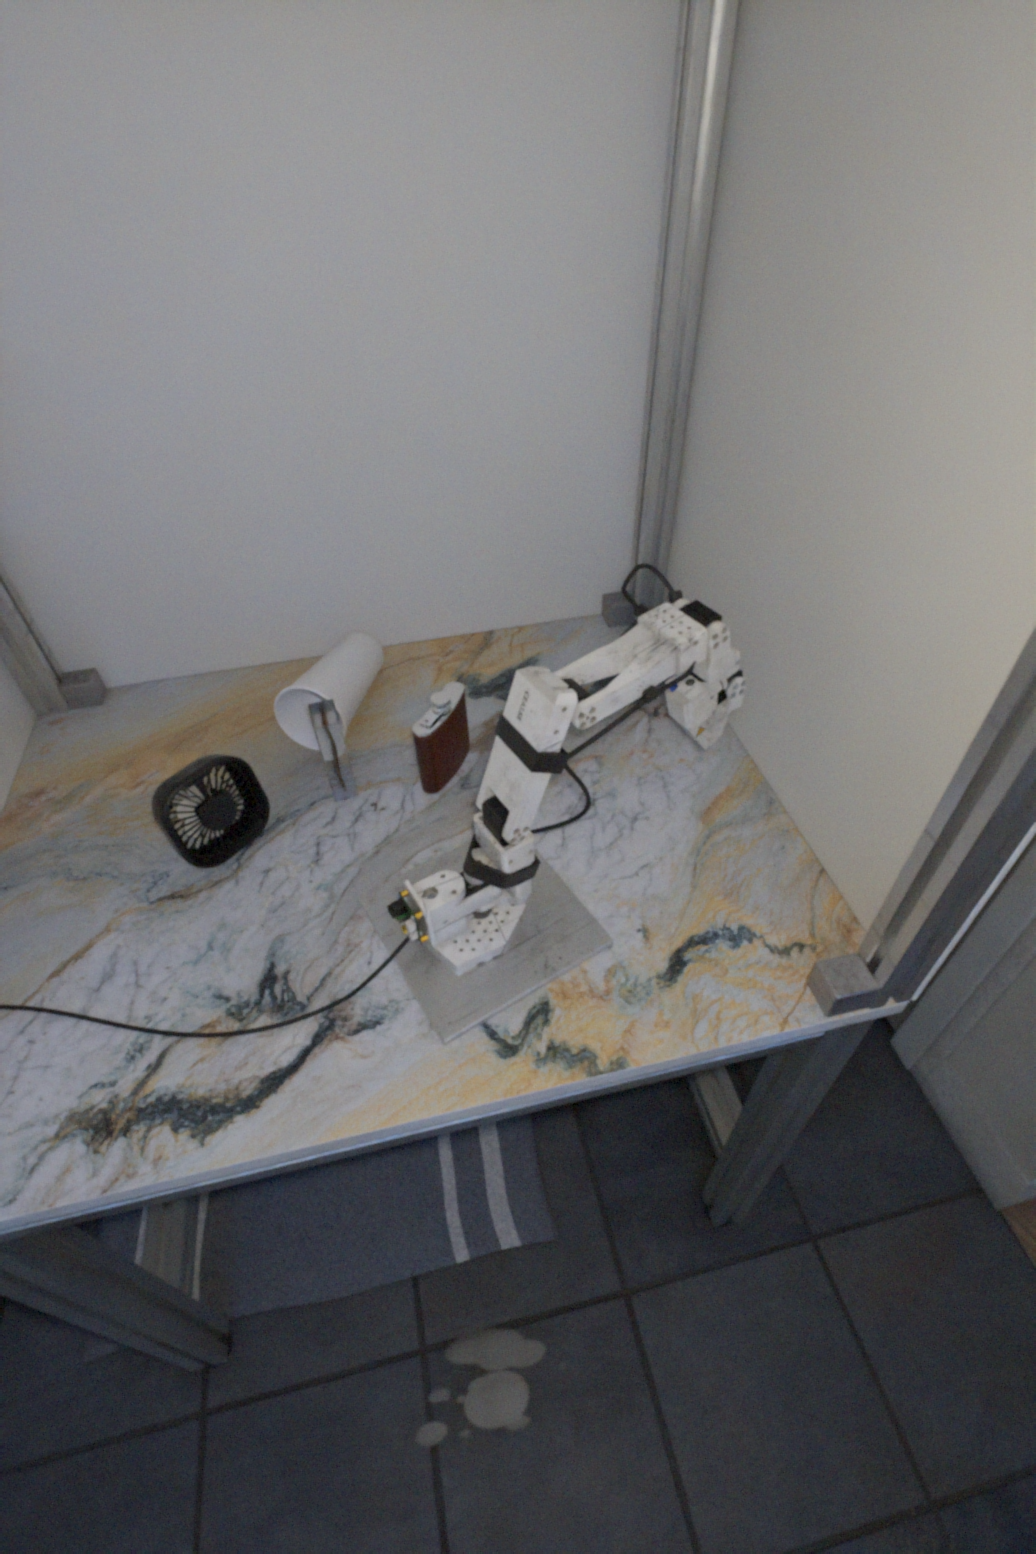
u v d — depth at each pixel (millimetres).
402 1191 1202
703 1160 1228
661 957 683
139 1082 612
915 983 621
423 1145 1251
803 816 772
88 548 863
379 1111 591
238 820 779
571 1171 1221
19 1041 640
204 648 984
